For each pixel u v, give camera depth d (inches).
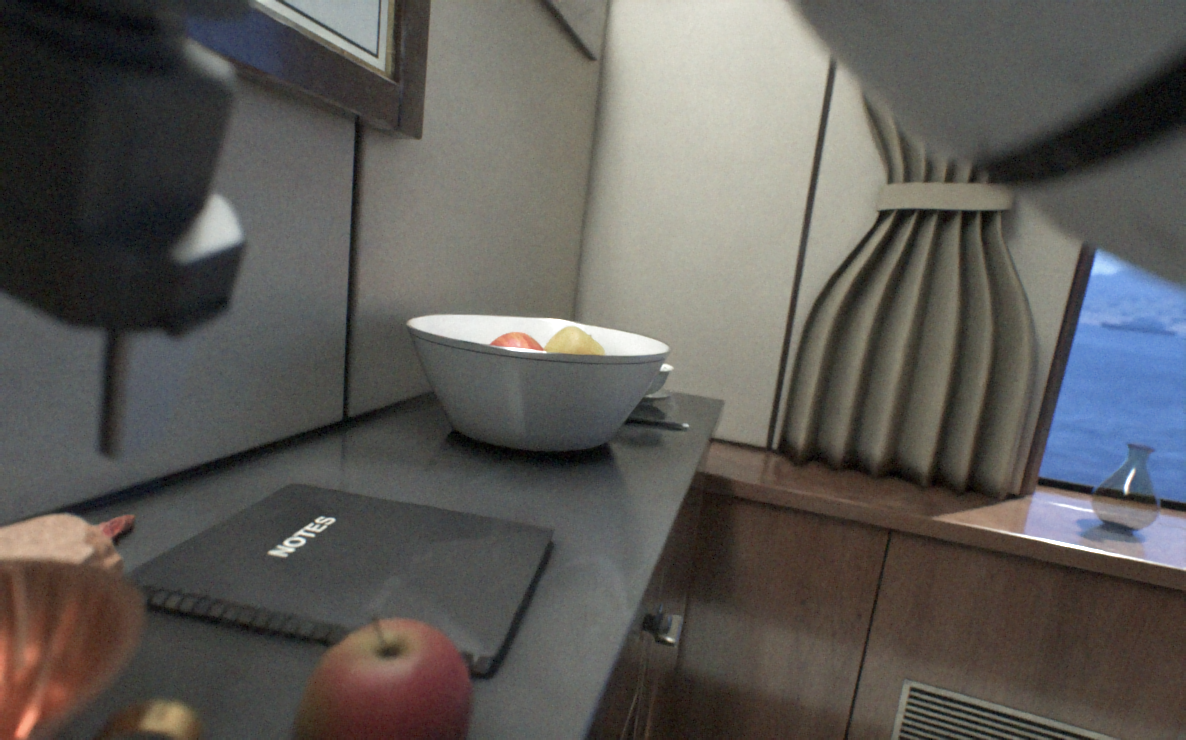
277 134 19.39
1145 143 3.65
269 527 14.97
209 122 6.08
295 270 21.07
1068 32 3.33
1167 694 36.05
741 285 48.08
